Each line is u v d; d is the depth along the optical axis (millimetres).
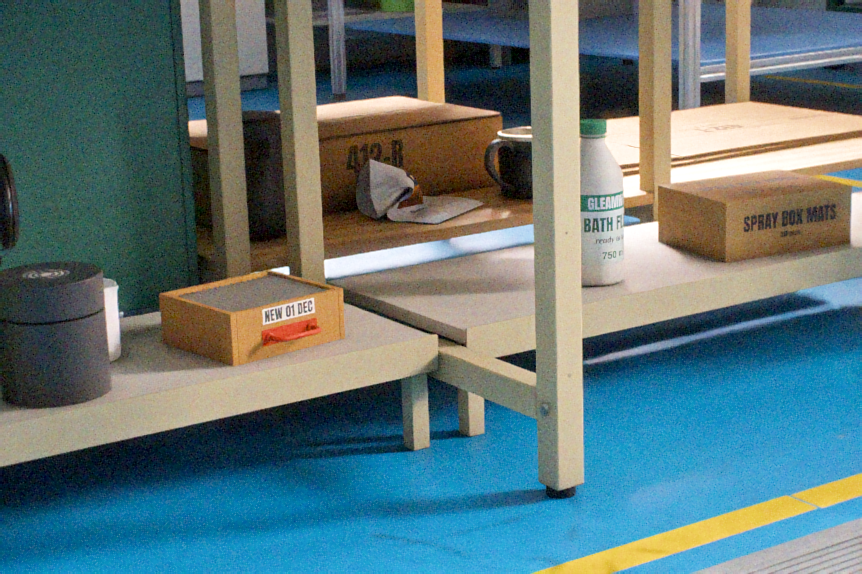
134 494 1975
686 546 1771
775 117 3381
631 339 2540
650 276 2323
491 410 2233
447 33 4822
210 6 2264
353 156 2681
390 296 2264
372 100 3032
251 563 1767
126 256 2322
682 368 2388
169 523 1883
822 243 2454
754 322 2609
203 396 1899
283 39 2269
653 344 2510
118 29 2256
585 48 4319
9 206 1914
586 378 2357
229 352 1968
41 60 2206
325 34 6064
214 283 2105
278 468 2045
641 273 2342
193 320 2014
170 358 2010
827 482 1938
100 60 2250
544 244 1850
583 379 2353
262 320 1984
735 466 1998
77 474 2048
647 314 2239
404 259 3106
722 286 2304
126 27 2261
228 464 2064
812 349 2457
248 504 1932
